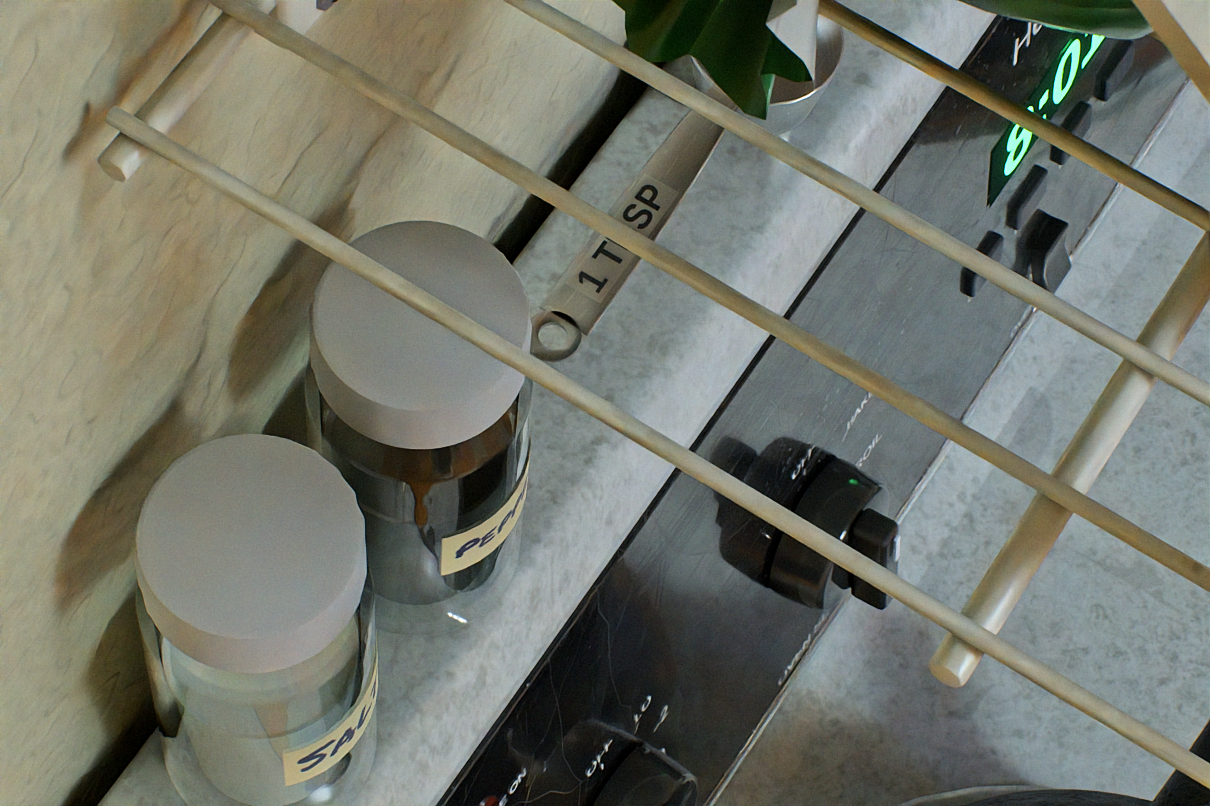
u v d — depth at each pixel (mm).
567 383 454
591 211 467
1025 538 451
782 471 786
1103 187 953
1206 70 338
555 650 693
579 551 692
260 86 536
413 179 642
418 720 664
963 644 442
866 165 744
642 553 716
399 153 624
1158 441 985
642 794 769
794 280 732
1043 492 452
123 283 528
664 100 736
